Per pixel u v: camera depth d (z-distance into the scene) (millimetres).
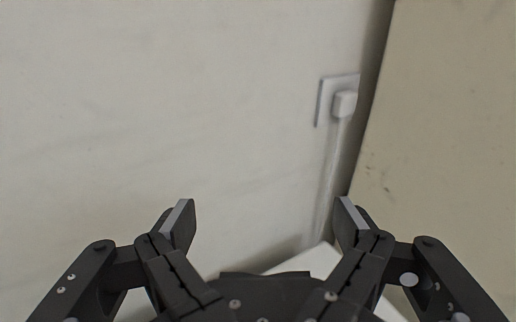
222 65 322
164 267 86
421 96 364
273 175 477
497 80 277
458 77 314
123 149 311
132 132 306
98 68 253
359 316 74
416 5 326
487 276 350
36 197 281
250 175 447
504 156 295
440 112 348
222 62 320
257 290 84
